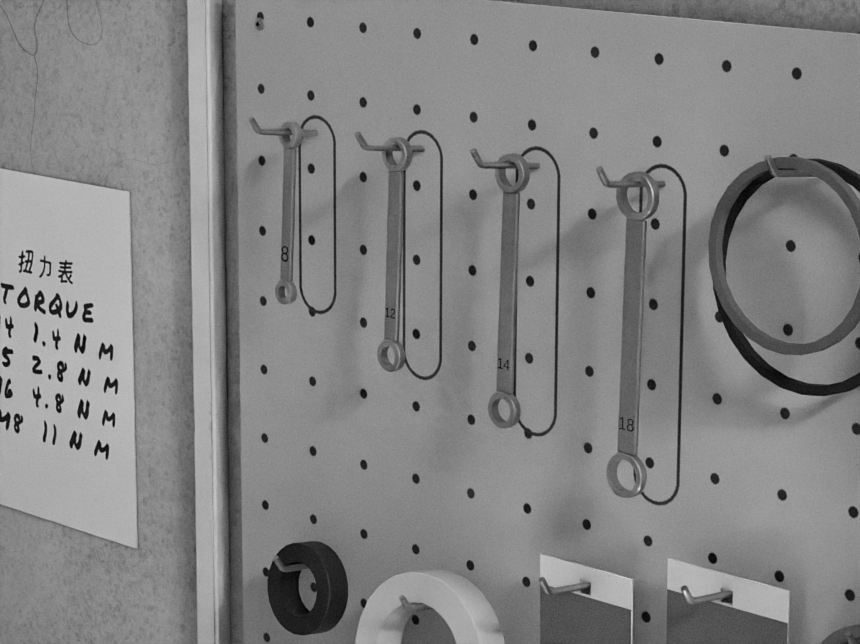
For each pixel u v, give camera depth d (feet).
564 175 5.184
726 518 5.028
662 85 4.974
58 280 6.508
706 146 4.922
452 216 5.419
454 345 5.473
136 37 6.159
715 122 4.898
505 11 5.227
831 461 4.830
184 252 6.157
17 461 6.750
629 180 4.963
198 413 6.137
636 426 5.028
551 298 5.259
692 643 5.061
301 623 5.747
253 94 5.792
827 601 4.887
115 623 6.571
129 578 6.501
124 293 6.332
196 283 6.069
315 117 5.663
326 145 5.652
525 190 5.263
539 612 5.419
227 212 6.027
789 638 4.965
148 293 6.275
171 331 6.236
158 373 6.296
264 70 5.755
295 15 5.658
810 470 4.868
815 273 4.790
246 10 5.766
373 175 5.565
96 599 6.611
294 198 5.627
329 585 5.684
